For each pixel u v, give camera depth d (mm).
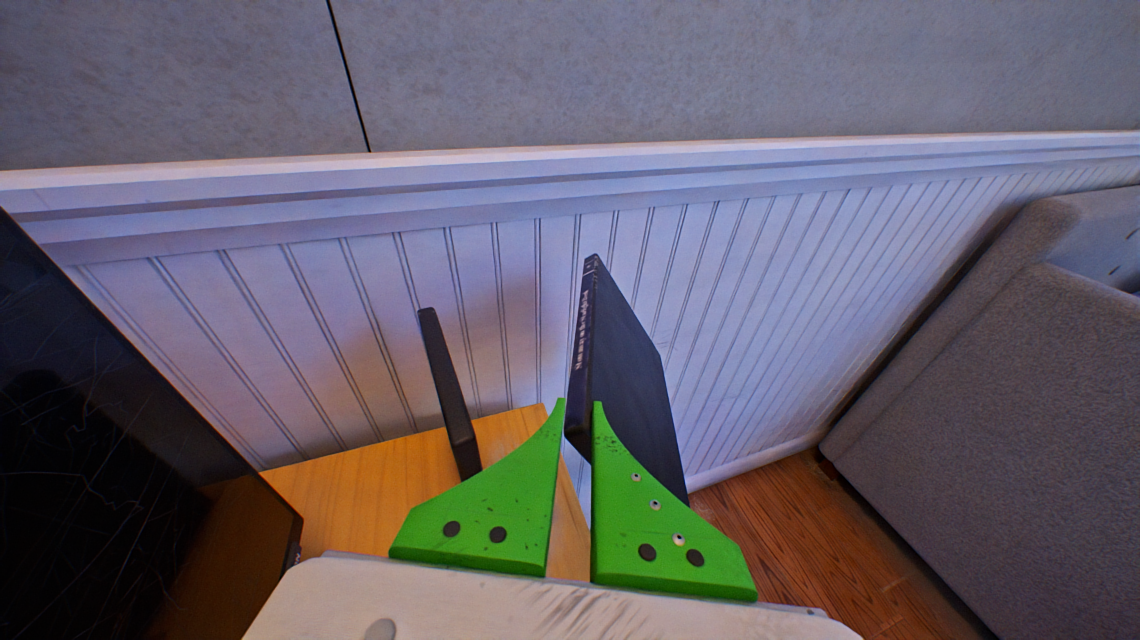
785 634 73
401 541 90
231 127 227
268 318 303
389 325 347
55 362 128
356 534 324
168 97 209
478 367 420
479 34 240
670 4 266
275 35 209
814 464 1028
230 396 336
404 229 294
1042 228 547
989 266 611
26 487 113
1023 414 601
